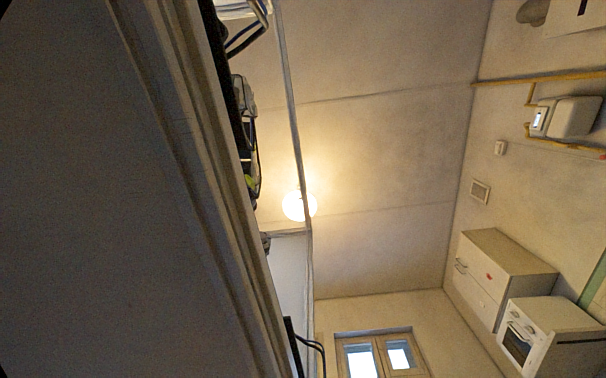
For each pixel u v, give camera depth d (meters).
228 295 0.267
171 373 0.402
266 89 1.937
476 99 1.958
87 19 0.185
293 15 1.720
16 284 0.306
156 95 0.181
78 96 0.209
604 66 1.126
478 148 2.001
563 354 1.227
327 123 2.066
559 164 1.369
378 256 2.742
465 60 1.865
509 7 1.583
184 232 0.275
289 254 1.352
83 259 0.290
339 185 2.332
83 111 0.215
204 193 0.208
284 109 2.009
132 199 0.254
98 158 0.234
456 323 2.535
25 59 0.197
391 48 1.819
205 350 0.376
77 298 0.319
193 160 0.195
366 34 1.777
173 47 0.180
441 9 1.721
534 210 1.556
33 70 0.200
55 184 0.246
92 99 0.210
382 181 2.319
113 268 0.297
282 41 1.050
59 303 0.322
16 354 0.371
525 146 1.563
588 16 0.979
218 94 0.221
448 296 2.849
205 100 0.211
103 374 0.397
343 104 1.997
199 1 0.217
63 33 0.189
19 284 0.306
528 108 1.514
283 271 1.224
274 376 0.340
